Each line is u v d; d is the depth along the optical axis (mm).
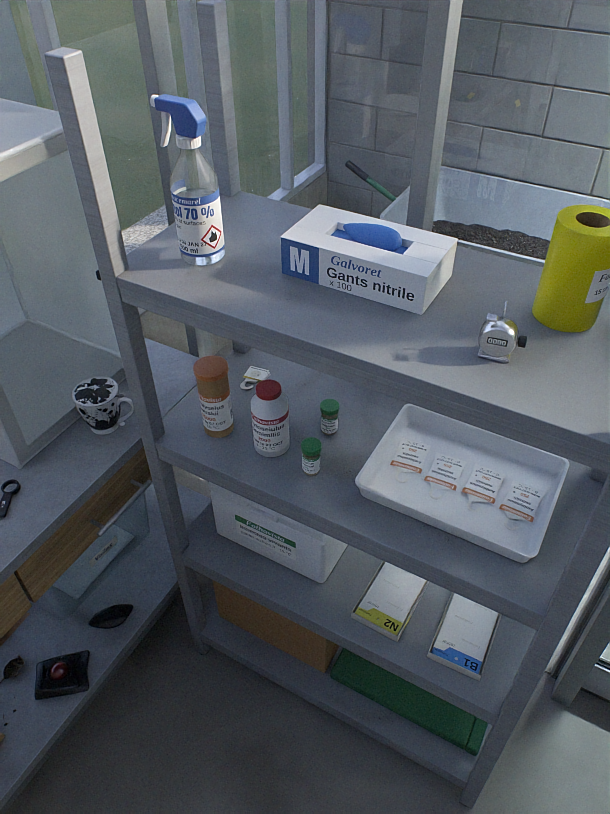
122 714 1789
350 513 1167
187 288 1014
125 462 1429
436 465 1237
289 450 1281
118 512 1407
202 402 1253
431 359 883
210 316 984
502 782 1662
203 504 2043
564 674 1716
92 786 1659
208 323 997
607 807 1619
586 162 2697
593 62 2475
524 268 1053
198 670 1879
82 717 1784
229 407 1276
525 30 2522
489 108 2758
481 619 1413
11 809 1621
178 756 1710
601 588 1541
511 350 860
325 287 1014
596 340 912
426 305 961
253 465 1252
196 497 2064
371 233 990
